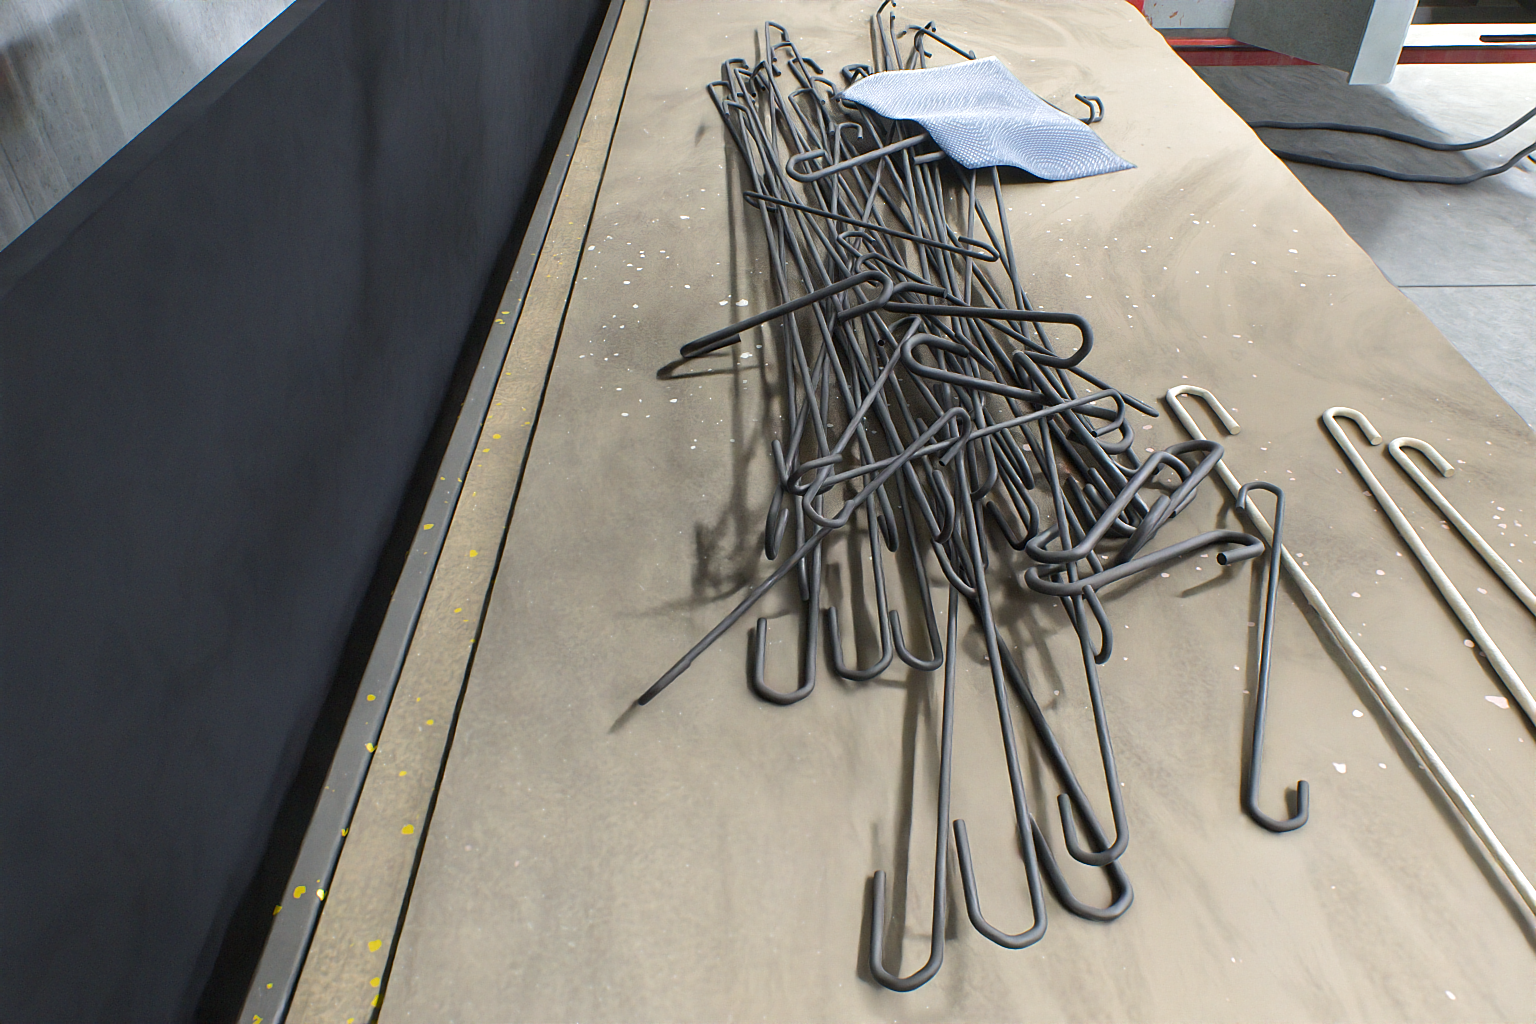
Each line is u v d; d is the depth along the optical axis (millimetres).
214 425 378
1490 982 370
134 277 319
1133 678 477
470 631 507
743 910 393
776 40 1185
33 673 283
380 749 455
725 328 657
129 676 332
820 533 500
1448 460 596
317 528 488
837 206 831
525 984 372
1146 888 398
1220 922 388
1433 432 616
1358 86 3671
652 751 448
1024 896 396
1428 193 3001
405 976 375
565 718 462
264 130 403
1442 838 414
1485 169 3126
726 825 421
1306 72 3784
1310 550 540
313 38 445
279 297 428
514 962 379
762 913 392
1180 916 390
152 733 348
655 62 1130
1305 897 395
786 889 399
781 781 436
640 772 440
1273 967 375
